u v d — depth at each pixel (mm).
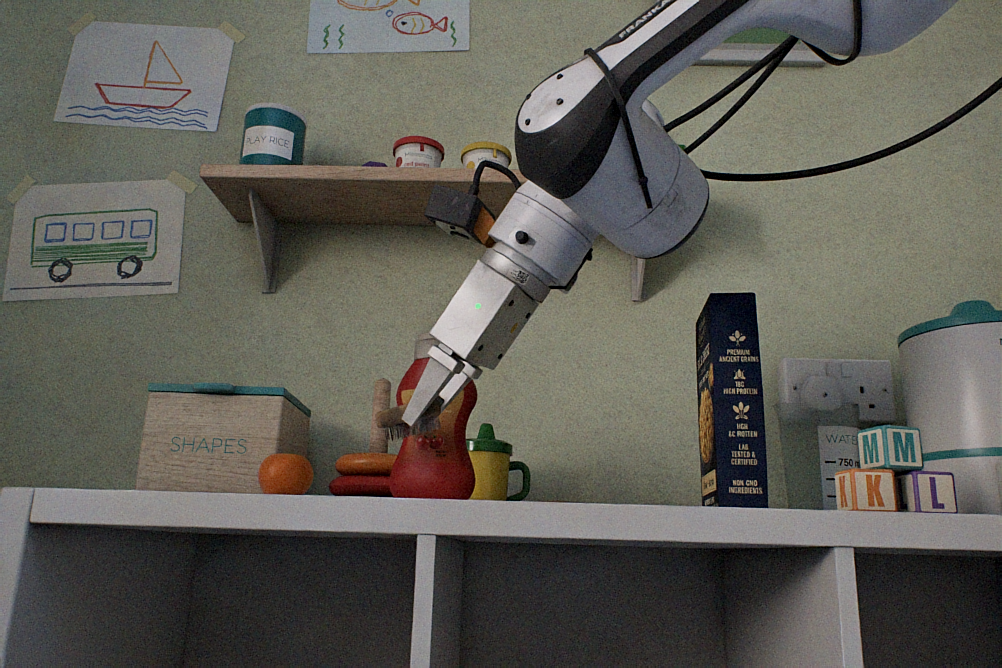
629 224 627
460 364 707
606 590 1006
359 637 997
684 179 624
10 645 650
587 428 1086
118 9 1276
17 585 658
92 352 1128
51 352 1129
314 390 1107
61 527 719
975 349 852
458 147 1201
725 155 1189
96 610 783
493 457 954
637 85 564
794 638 743
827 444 913
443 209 732
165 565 935
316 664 990
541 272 714
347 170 1029
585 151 569
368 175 1026
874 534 654
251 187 1057
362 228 1169
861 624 990
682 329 1120
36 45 1261
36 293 1151
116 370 1120
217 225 1175
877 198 1166
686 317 1125
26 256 1166
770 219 1161
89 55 1254
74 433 1098
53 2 1282
